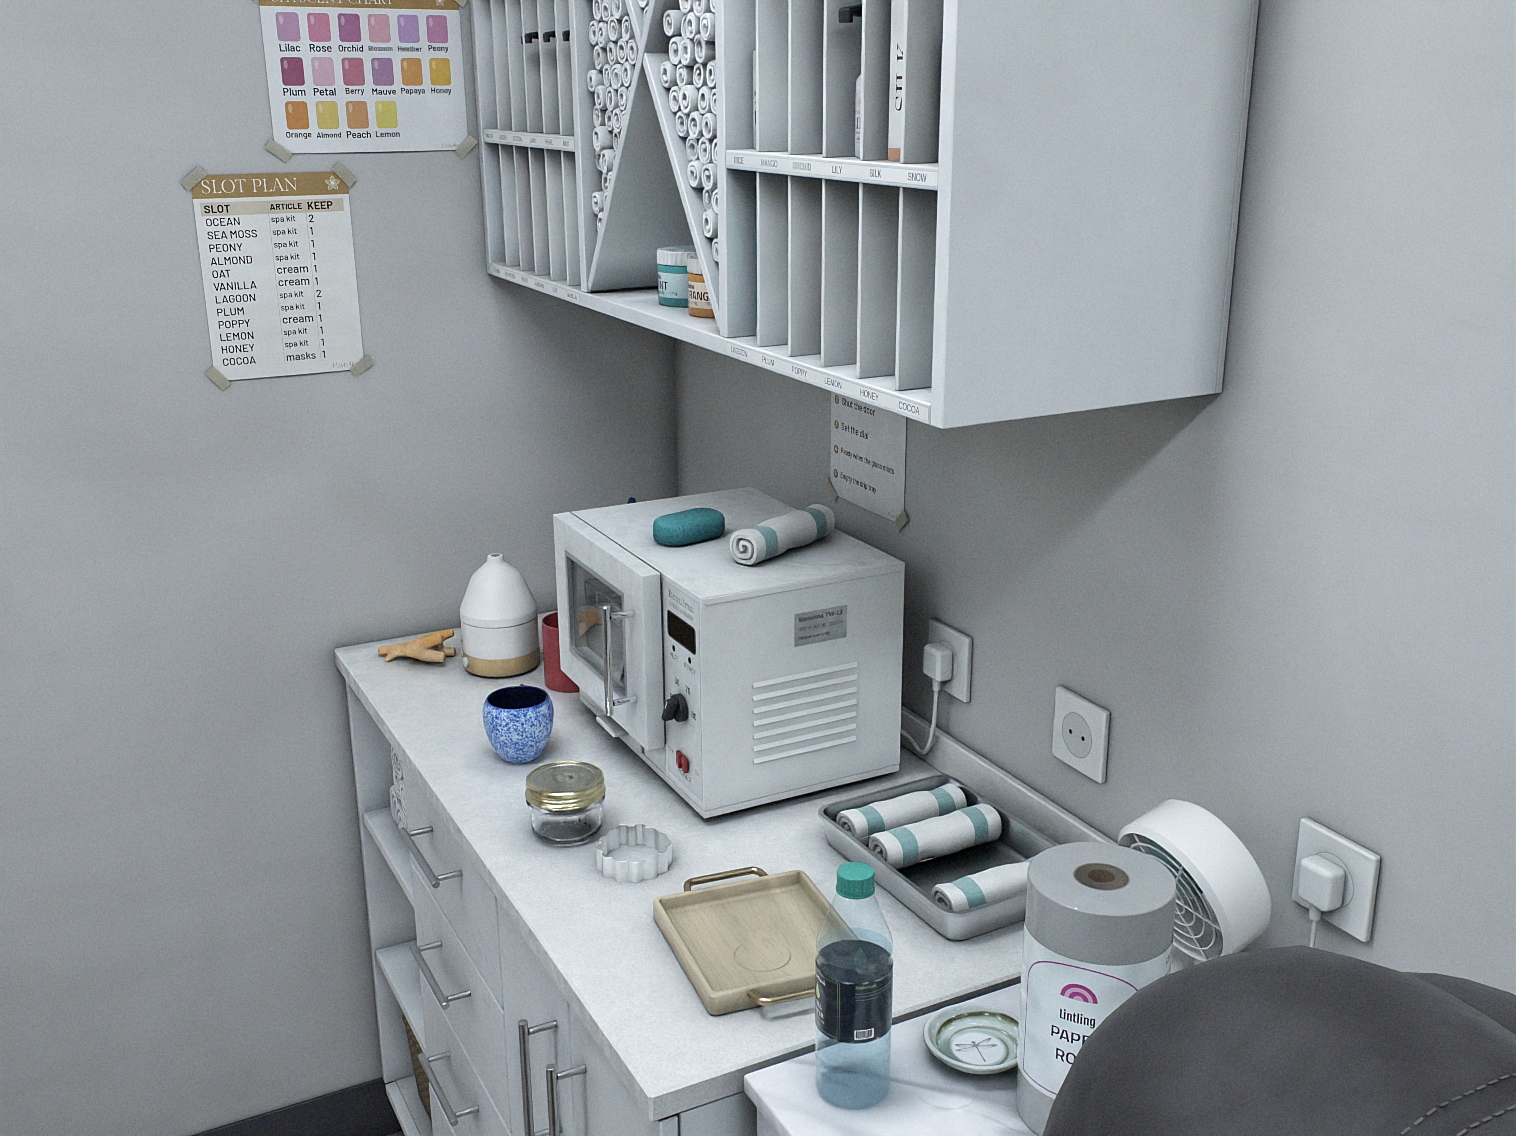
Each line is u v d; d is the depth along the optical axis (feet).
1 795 7.070
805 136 4.645
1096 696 5.285
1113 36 3.996
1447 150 3.745
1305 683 4.412
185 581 7.191
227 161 6.779
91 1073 7.641
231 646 7.378
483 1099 6.253
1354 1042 1.812
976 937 5.012
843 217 4.541
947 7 3.786
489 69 7.136
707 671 5.563
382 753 7.808
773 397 7.122
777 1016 4.597
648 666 5.828
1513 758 3.833
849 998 4.065
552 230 6.635
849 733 5.953
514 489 7.842
